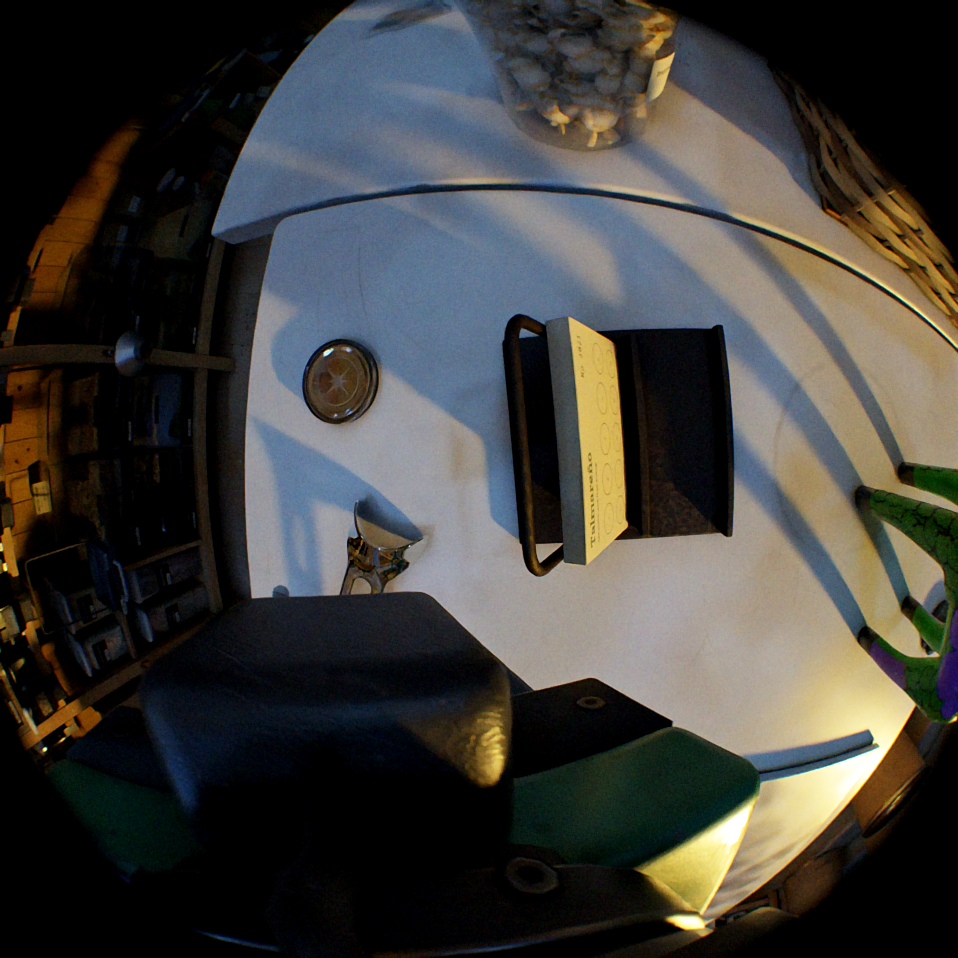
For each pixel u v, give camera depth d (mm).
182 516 1028
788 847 188
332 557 218
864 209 90
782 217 132
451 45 137
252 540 229
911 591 147
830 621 166
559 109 123
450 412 189
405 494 201
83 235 545
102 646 669
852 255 124
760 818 187
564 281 166
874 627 158
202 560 1112
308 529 218
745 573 174
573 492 129
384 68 150
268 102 167
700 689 189
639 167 145
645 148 141
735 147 127
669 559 181
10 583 354
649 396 166
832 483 155
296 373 202
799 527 163
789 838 186
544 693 53
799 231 131
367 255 181
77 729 472
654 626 188
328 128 167
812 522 161
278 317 198
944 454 126
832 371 144
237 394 1158
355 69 152
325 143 170
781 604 172
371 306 186
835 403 147
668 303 159
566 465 128
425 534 203
